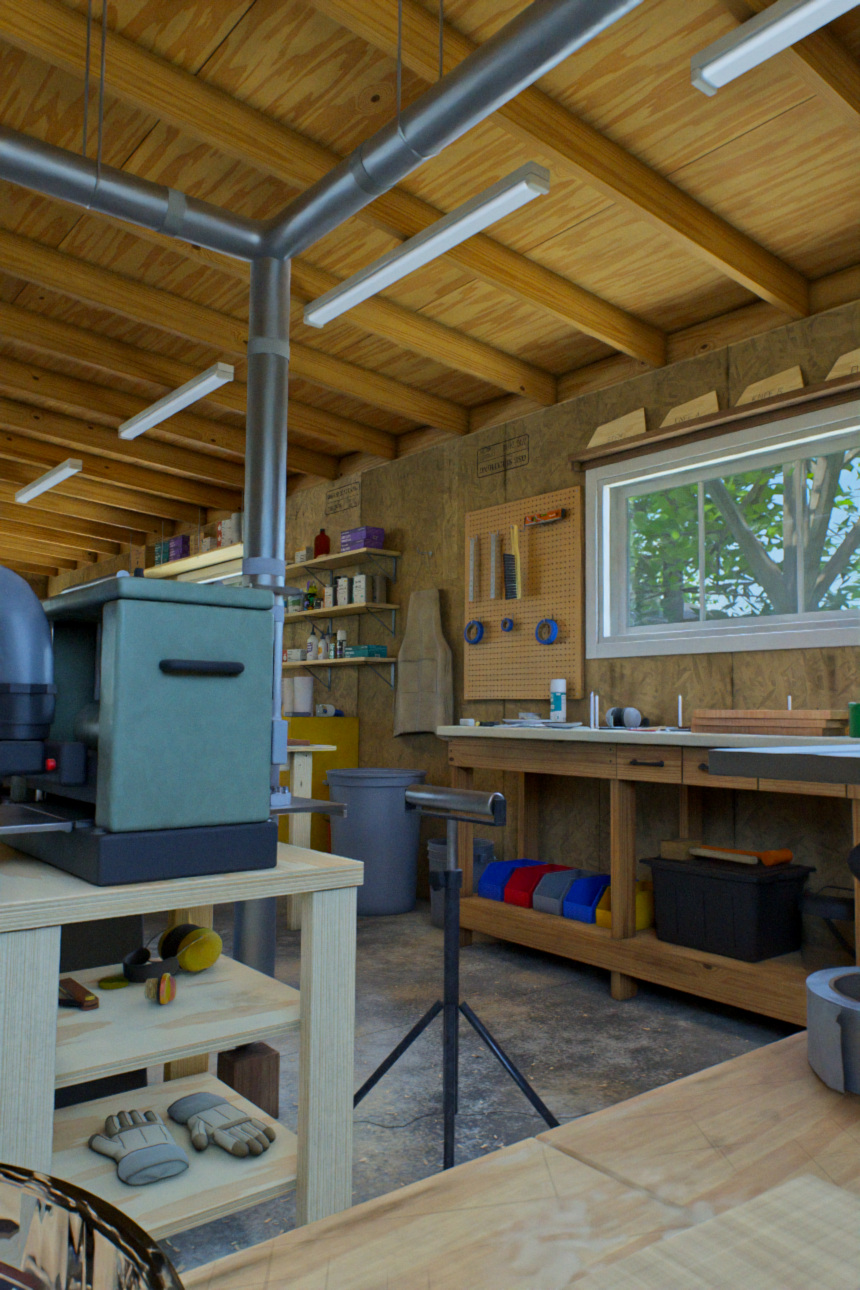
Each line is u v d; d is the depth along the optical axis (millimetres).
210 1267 339
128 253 3435
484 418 4596
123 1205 1466
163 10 2276
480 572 4489
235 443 5221
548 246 3179
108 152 2848
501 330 3821
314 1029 1546
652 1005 3061
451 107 1726
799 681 3192
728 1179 408
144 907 1367
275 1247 352
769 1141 444
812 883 3115
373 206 2848
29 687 1522
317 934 1559
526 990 3212
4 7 2194
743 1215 308
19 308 3941
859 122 2283
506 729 3522
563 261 3266
